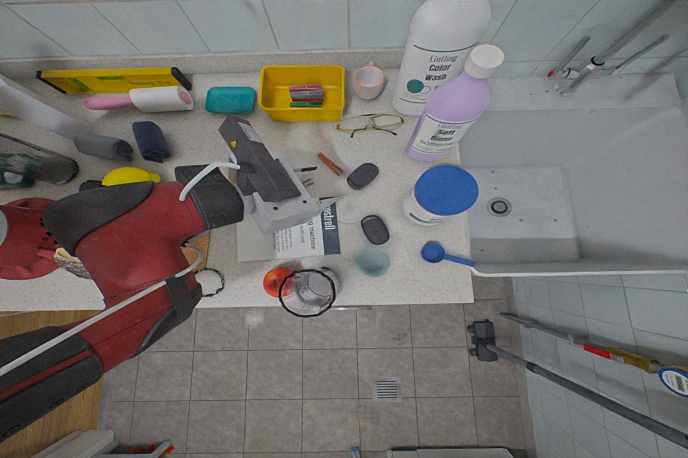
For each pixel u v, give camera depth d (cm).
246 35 47.7
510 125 63.5
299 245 48.3
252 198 33.8
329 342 130.1
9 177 49.5
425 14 33.1
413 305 132.8
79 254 23.8
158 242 26.5
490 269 62.0
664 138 60.2
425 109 37.2
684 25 47.4
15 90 41.5
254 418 124.4
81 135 48.1
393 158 51.6
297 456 121.2
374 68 50.0
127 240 24.5
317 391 126.1
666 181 60.0
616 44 45.8
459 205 37.8
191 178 30.0
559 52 53.0
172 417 125.0
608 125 64.3
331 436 122.5
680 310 62.2
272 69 50.1
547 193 85.9
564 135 68.6
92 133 53.6
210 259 48.5
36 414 16.8
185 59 51.7
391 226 49.1
